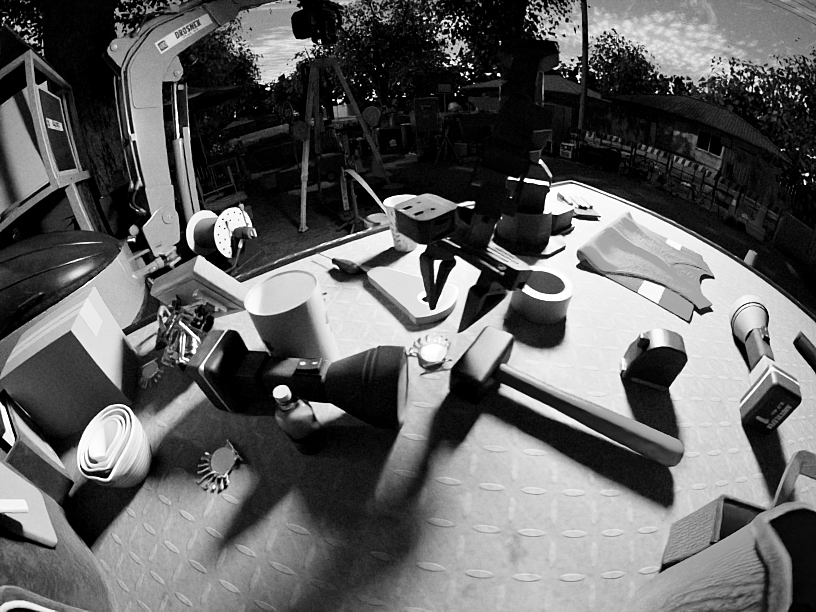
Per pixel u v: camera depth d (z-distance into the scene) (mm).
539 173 556
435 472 293
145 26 827
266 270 645
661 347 291
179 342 414
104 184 2719
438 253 364
